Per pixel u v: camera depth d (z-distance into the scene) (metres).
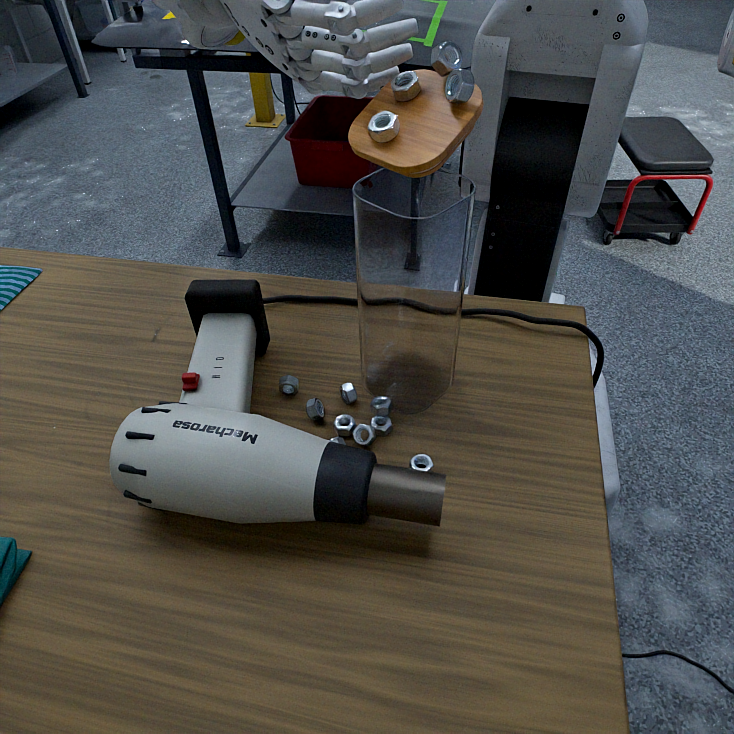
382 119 0.368
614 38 0.645
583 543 0.428
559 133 0.751
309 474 0.397
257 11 0.378
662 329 1.918
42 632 0.392
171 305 0.654
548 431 0.506
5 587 0.405
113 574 0.421
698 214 2.103
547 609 0.393
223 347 0.511
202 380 0.482
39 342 0.614
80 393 0.557
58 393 0.557
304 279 0.683
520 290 0.890
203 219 2.538
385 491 0.399
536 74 0.727
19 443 0.513
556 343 0.589
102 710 0.356
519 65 0.703
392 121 0.360
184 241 2.409
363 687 0.361
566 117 0.753
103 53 4.452
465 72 0.346
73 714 0.355
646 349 1.850
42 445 0.511
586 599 0.397
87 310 0.652
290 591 0.408
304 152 2.210
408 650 0.377
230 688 0.363
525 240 0.846
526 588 0.404
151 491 0.409
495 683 0.361
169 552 0.432
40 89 3.878
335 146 2.148
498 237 0.859
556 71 0.693
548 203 0.806
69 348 0.605
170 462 0.402
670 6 4.995
